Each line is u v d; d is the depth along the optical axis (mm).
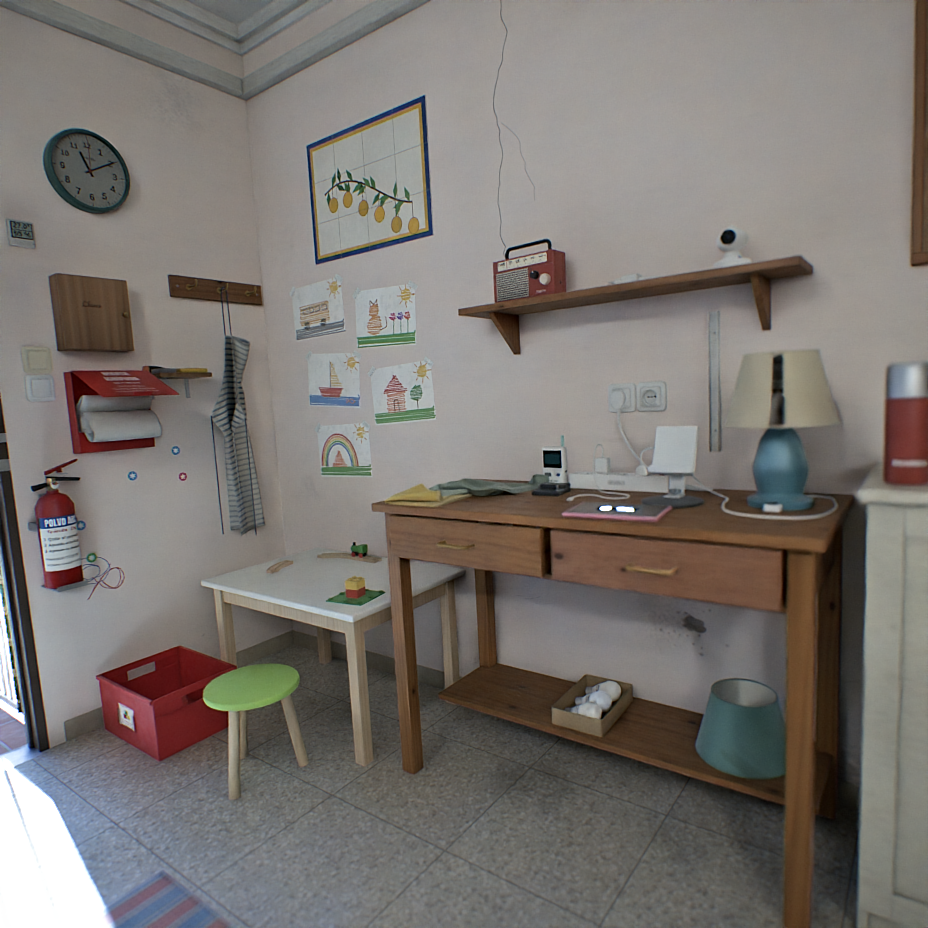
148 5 2250
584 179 1781
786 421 1276
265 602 2091
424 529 1629
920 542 1069
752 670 1674
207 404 2497
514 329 1942
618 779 1748
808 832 1190
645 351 1739
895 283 1386
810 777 1177
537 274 1763
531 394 1970
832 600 1481
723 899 1319
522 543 1455
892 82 1345
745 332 1581
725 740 1484
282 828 1619
